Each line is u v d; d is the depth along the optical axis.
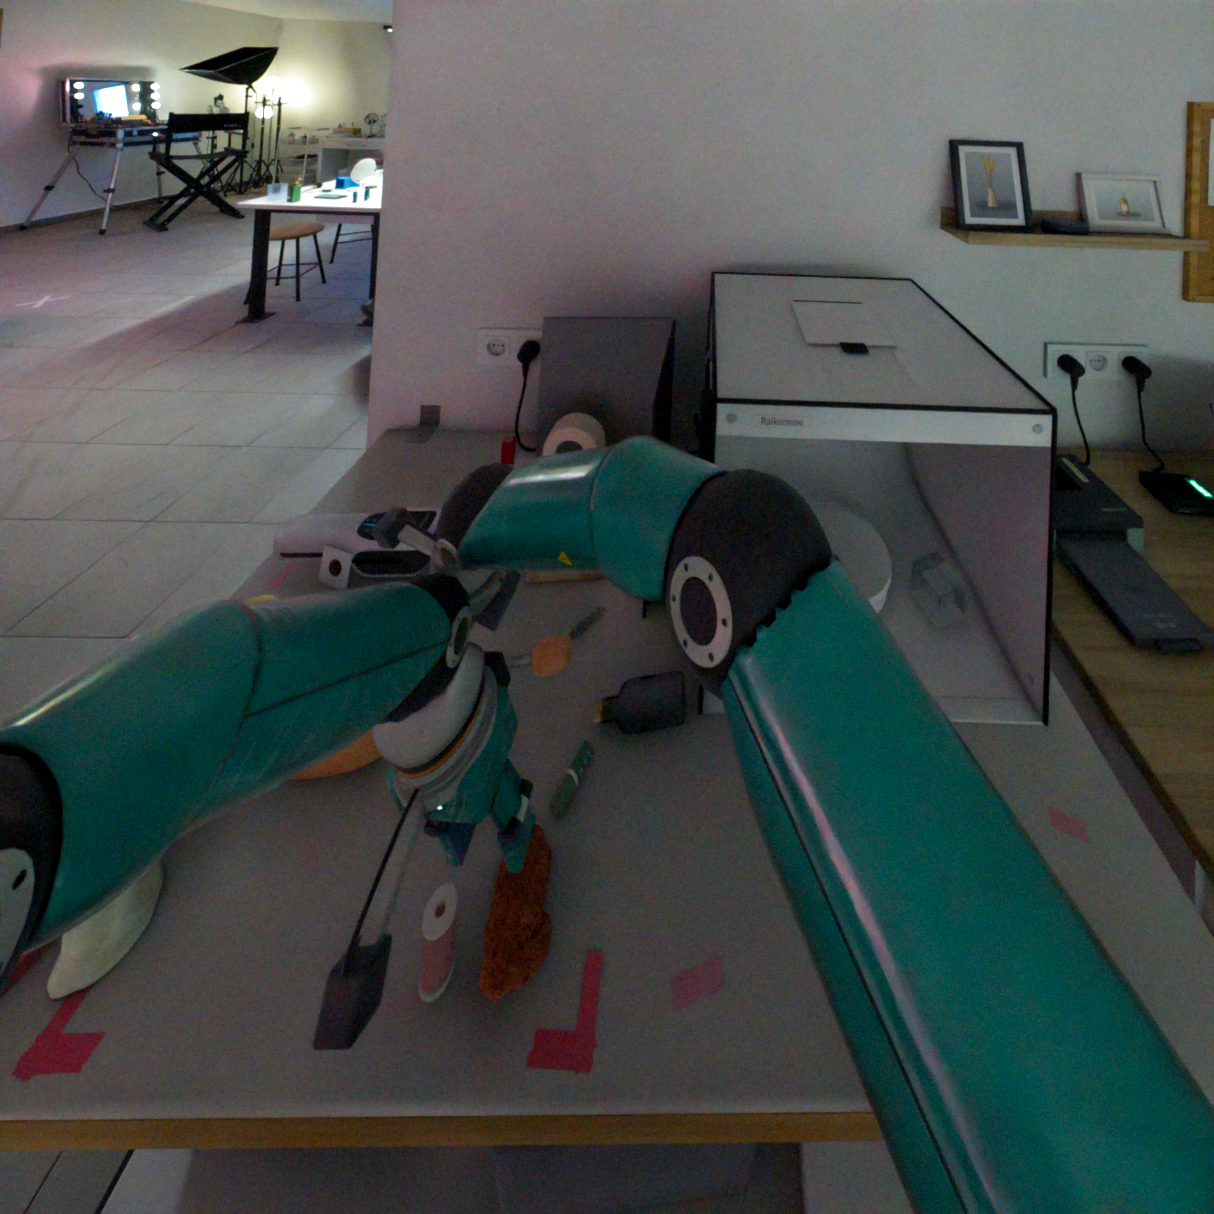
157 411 1.871
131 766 0.161
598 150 0.970
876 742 0.179
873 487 0.830
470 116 0.965
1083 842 0.441
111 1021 0.340
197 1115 0.312
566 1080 0.326
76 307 2.671
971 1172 0.123
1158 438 0.984
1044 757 0.497
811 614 0.210
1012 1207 0.119
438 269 0.958
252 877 0.404
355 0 4.666
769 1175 0.514
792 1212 0.497
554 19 0.973
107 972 0.359
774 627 0.206
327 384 2.079
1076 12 0.998
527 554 0.314
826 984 0.154
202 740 0.179
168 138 4.048
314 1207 0.492
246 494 1.513
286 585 0.638
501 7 0.971
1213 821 0.462
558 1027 0.344
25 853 0.133
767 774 0.181
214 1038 0.336
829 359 0.621
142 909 0.378
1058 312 0.985
